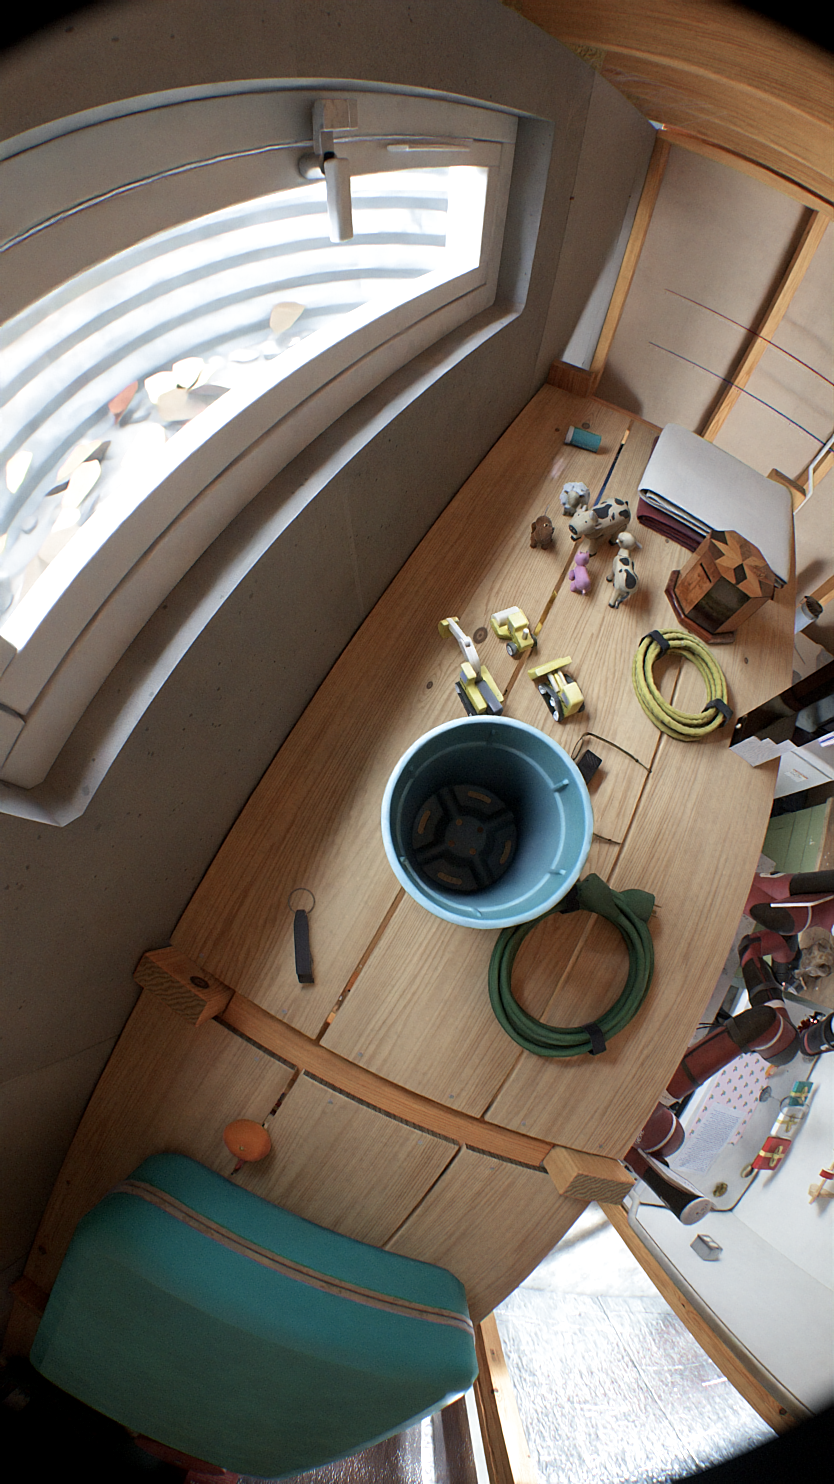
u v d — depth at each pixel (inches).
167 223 4.58
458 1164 14.24
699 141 13.74
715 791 19.82
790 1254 18.77
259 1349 5.01
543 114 6.66
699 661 21.45
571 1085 15.50
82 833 9.98
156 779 12.44
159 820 13.48
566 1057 15.96
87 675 10.15
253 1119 14.72
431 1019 16.60
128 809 11.63
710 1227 30.09
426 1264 11.51
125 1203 8.56
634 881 18.48
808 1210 22.91
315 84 2.89
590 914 18.04
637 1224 9.26
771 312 27.04
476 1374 5.09
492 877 18.43
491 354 18.56
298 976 16.54
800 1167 30.31
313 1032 16.28
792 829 63.51
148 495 9.25
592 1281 47.81
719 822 19.32
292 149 4.81
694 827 19.25
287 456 13.22
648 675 20.49
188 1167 12.33
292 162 5.17
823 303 22.87
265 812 19.26
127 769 10.92
